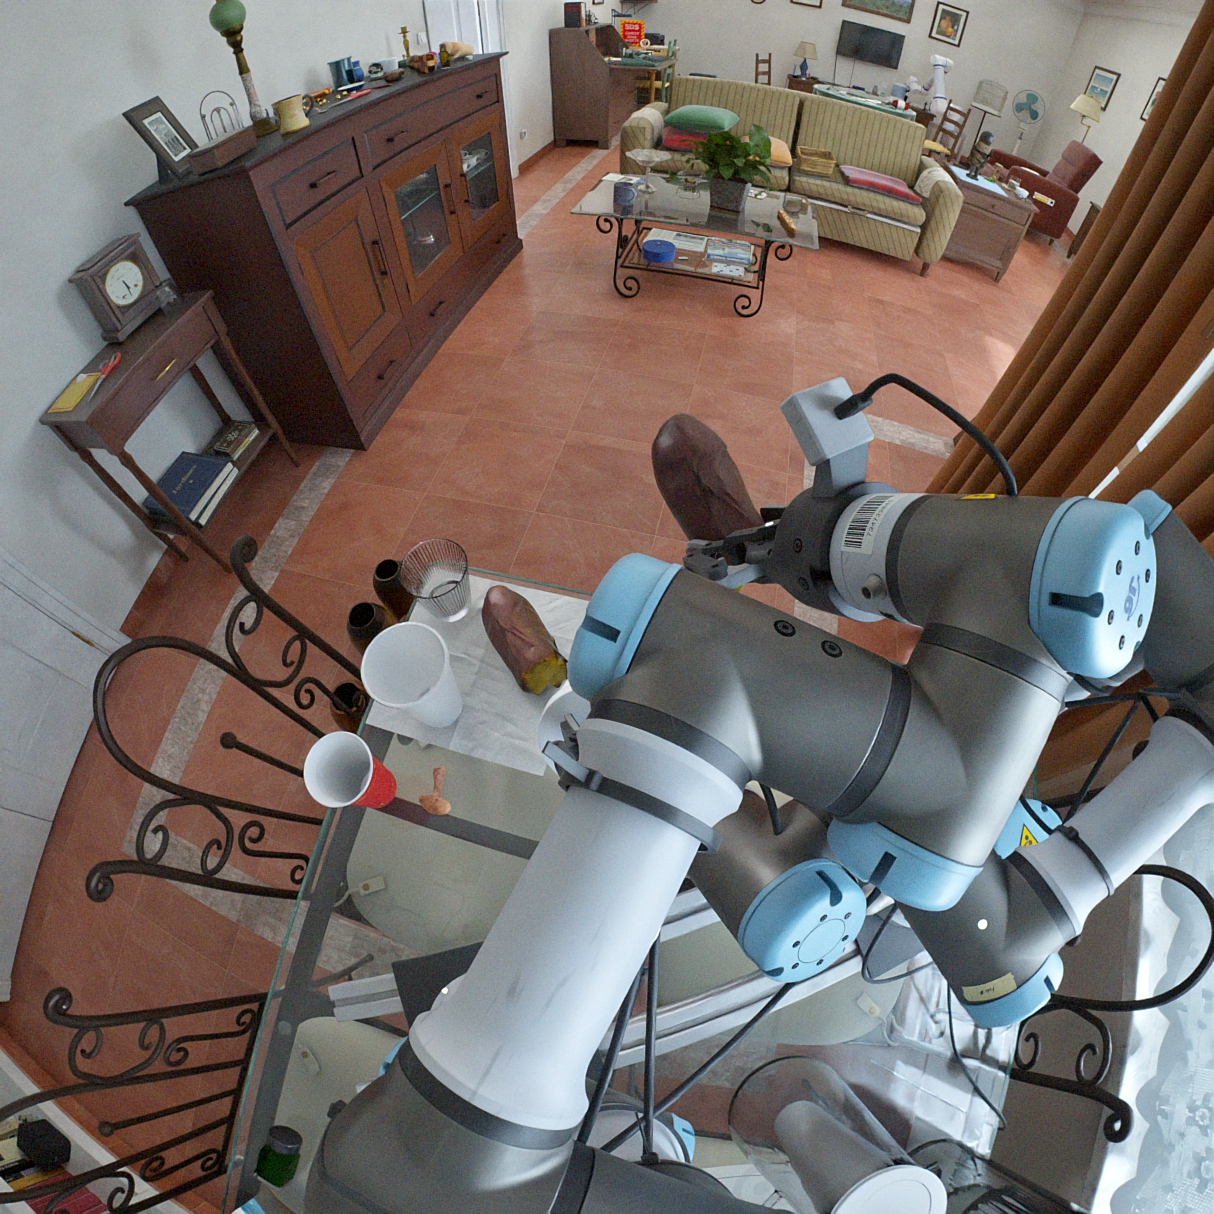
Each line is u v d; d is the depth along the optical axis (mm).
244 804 598
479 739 630
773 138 2348
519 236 2704
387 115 1262
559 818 168
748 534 335
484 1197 100
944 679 168
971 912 218
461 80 1506
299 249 1213
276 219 1078
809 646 177
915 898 160
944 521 190
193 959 1073
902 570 208
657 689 171
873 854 170
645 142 2381
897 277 2616
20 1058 780
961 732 159
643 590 185
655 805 154
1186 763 190
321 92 1273
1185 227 439
